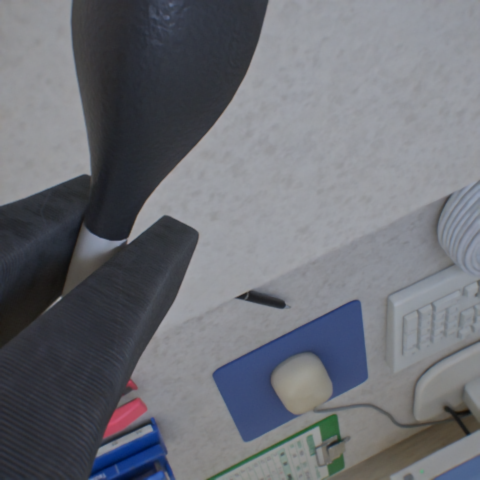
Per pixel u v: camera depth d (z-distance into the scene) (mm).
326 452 1187
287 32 355
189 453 992
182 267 69
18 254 59
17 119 327
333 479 1317
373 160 454
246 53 57
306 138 415
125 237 66
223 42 55
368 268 844
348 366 999
